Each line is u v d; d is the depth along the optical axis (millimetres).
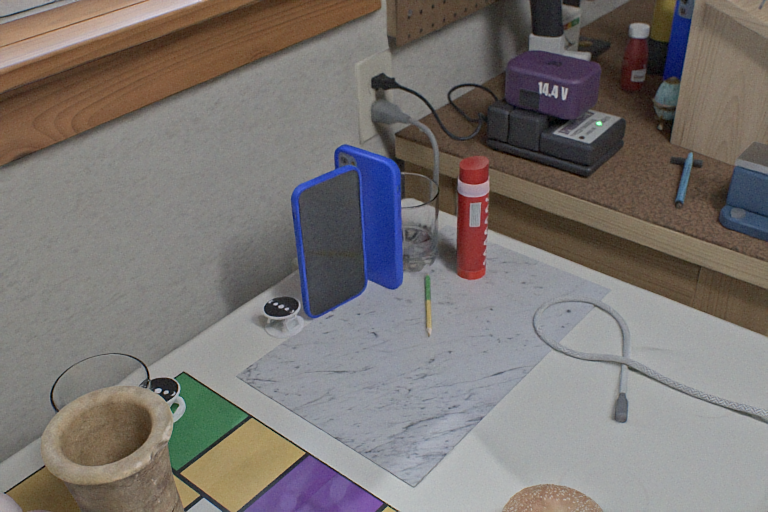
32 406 868
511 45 1353
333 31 1021
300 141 1044
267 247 1065
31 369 851
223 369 841
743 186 920
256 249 1050
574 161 1029
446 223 1052
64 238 827
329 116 1070
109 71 783
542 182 1029
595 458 729
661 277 993
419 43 1162
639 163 1060
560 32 1158
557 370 823
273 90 977
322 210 839
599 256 1038
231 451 750
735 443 738
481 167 872
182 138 898
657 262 987
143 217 894
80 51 715
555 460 728
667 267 981
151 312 950
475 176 874
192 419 785
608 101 1216
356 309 912
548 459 730
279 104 993
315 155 1075
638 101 1213
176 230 936
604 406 781
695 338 855
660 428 756
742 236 916
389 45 1113
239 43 893
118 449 659
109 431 647
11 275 795
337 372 829
